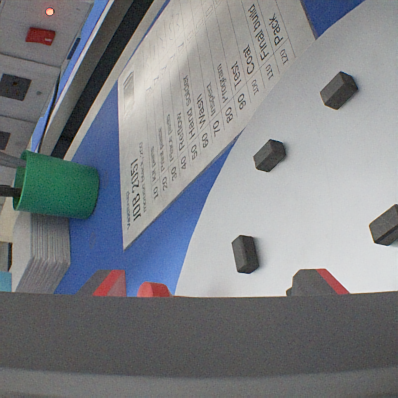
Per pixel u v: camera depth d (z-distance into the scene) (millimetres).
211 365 52
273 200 255
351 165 212
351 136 214
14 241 721
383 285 186
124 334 60
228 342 58
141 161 487
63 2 454
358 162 209
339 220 213
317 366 51
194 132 405
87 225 602
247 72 352
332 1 284
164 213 430
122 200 512
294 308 66
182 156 416
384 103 200
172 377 50
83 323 62
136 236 468
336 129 223
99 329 61
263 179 266
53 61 515
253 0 361
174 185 419
